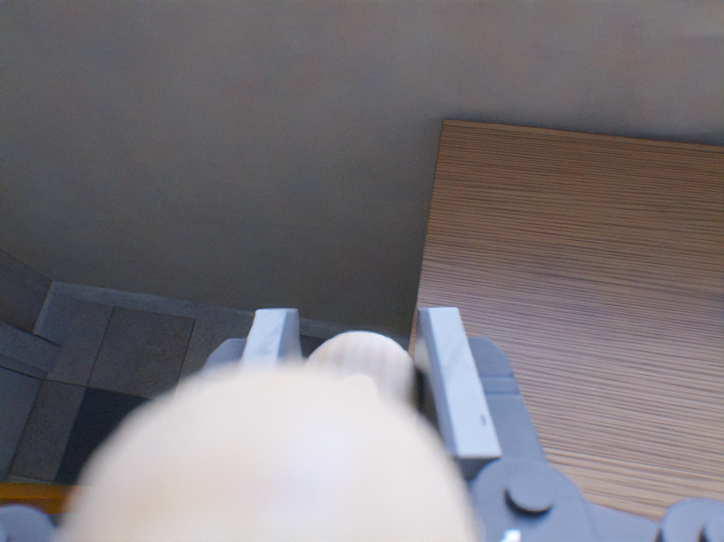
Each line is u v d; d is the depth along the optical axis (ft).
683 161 1.463
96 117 1.965
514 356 1.307
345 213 2.318
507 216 1.440
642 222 1.408
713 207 1.410
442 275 1.393
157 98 1.796
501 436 0.255
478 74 1.452
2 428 3.865
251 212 2.467
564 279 1.368
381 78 1.529
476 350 0.313
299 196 2.249
